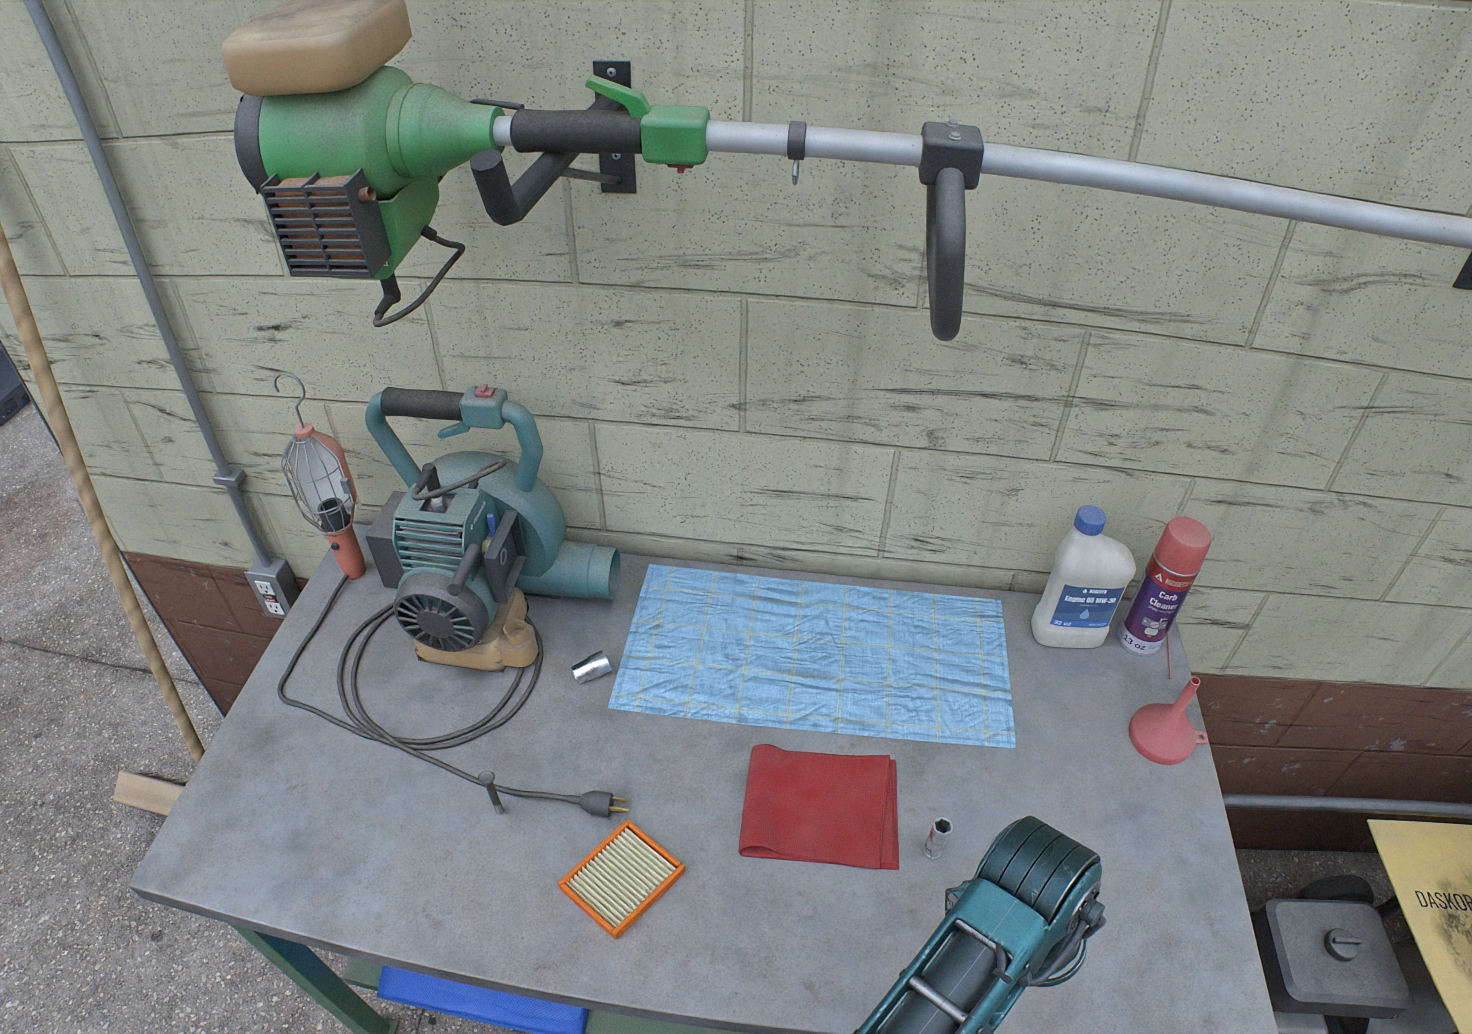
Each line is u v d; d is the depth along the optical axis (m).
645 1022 1.287
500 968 0.825
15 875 1.588
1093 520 1.025
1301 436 1.007
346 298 1.073
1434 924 1.088
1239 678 1.322
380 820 0.951
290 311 1.096
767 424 1.120
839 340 1.024
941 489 1.150
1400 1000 1.082
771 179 0.904
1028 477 1.116
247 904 0.857
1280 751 1.443
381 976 1.307
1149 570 1.080
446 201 0.966
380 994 1.289
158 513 1.425
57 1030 1.369
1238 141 0.790
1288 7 0.697
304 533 1.394
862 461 1.138
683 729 1.064
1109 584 1.071
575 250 0.991
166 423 1.270
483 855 0.925
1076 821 0.957
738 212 0.934
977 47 0.779
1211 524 1.122
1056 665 1.138
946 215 0.622
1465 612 1.159
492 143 0.683
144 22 0.845
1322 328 0.906
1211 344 0.948
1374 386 0.941
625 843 0.934
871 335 1.013
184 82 0.890
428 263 1.025
